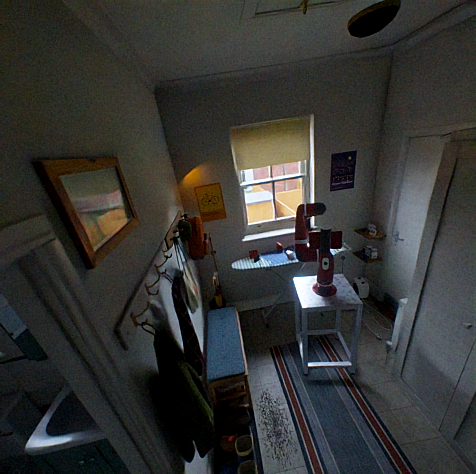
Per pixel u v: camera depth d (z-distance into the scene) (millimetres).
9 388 1514
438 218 1301
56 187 534
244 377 1730
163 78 1827
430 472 1444
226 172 2318
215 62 1672
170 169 2092
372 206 2678
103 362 609
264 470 1552
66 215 556
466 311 1249
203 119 2096
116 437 735
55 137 597
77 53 799
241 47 1498
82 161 659
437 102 1759
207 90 2008
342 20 1388
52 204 540
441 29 1651
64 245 554
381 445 1586
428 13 1516
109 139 914
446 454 1509
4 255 396
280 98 2103
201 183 2332
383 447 1576
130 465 808
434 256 1377
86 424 1347
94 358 590
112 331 690
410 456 1522
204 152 2214
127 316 760
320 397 1910
